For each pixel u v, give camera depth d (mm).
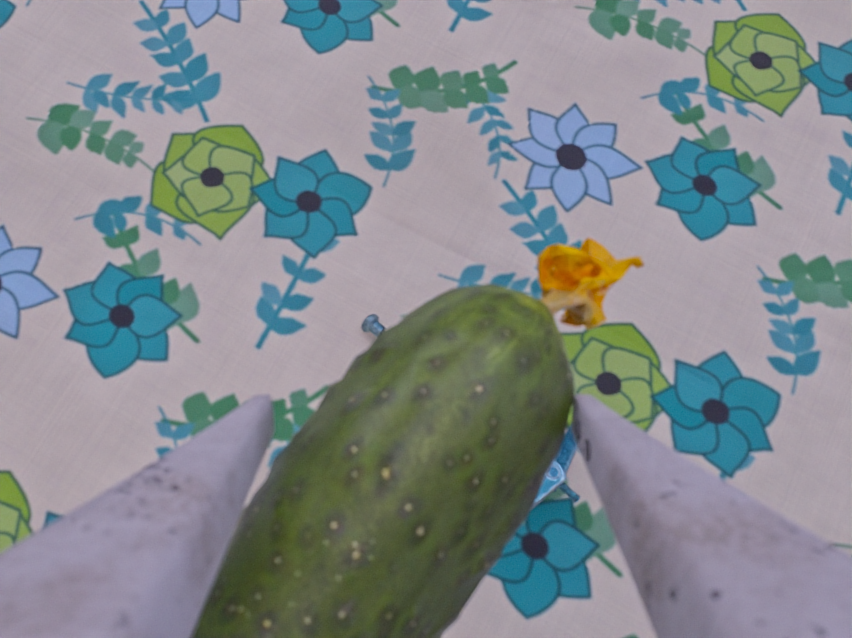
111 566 86
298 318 359
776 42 403
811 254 371
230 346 355
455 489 129
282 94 391
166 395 348
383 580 125
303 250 368
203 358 353
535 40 402
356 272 365
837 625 75
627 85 395
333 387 148
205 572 104
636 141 386
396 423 130
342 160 381
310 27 402
